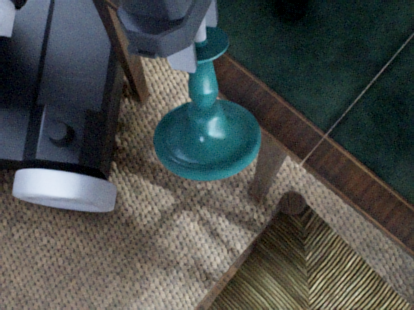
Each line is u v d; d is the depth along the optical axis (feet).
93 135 4.704
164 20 1.764
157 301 5.136
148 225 5.238
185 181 5.297
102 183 4.770
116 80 4.908
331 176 2.889
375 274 3.735
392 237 2.845
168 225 5.237
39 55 4.903
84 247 5.213
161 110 5.399
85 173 4.938
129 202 5.271
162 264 5.185
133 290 5.152
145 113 5.396
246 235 5.218
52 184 4.633
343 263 3.697
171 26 1.751
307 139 2.918
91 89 4.779
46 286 5.163
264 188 4.593
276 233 3.754
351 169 2.893
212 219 5.242
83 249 5.210
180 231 5.228
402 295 5.127
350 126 2.926
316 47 2.990
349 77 2.964
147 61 5.473
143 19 1.778
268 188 4.866
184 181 5.297
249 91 2.958
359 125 2.926
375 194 2.874
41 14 4.958
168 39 1.763
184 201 5.269
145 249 5.206
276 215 3.799
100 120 4.747
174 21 1.757
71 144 4.640
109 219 5.249
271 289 3.666
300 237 3.723
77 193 4.654
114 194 4.913
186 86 5.433
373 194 2.874
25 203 5.277
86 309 5.130
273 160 3.736
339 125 2.927
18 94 4.853
